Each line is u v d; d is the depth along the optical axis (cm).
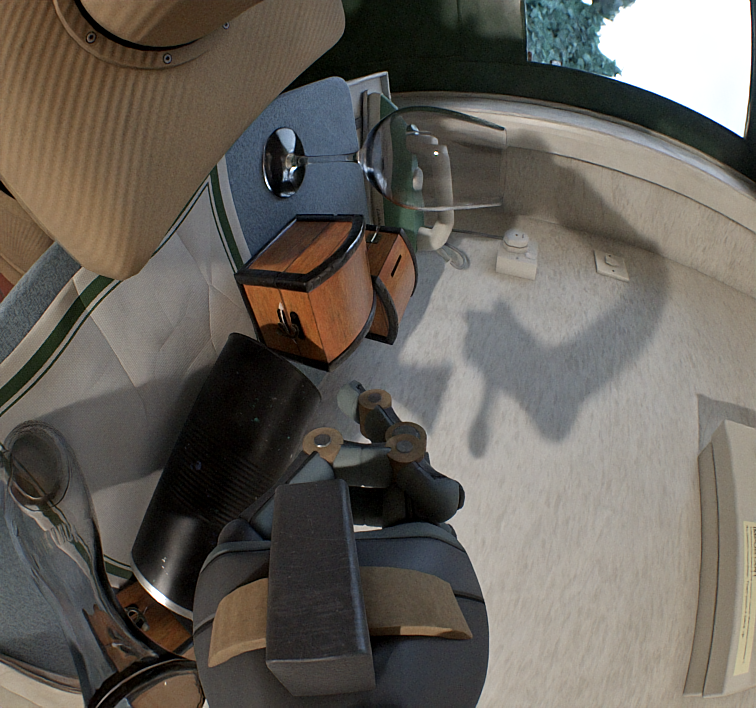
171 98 11.3
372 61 88.3
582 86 63.5
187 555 18.7
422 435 12.5
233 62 13.6
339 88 36.1
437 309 60.3
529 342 51.9
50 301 13.6
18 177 7.1
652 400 39.6
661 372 42.2
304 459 10.4
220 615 5.2
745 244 42.1
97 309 17.1
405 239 42.2
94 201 9.9
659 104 52.1
